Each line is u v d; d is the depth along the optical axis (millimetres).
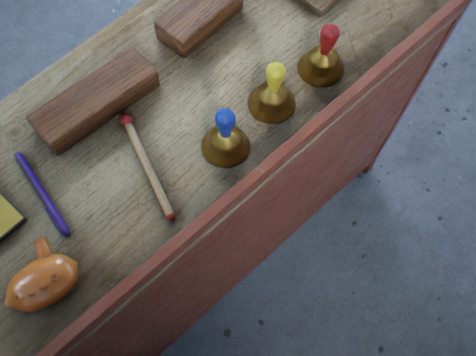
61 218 939
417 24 1083
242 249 1298
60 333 844
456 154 1894
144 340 1256
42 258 887
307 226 1806
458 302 1720
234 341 1681
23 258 923
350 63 1052
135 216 948
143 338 1232
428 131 1924
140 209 952
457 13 1087
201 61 1055
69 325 885
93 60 1056
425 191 1848
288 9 1096
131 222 944
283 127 1006
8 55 2036
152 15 1091
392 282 1742
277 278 1748
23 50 2043
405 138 1915
